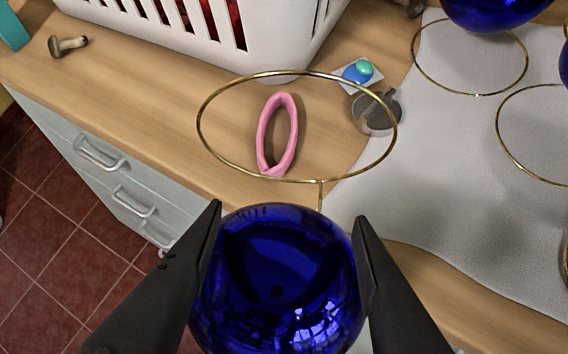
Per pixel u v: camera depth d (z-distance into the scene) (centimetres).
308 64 47.6
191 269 15.3
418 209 37.7
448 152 39.1
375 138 42.1
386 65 45.6
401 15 48.1
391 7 49.0
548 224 33.4
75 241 150.3
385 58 46.0
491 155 37.6
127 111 52.6
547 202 34.2
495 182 36.4
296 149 44.2
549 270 31.9
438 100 41.8
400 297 13.1
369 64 43.7
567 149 35.7
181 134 49.0
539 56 40.5
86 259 146.1
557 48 40.3
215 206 19.6
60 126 75.9
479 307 32.4
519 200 35.0
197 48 50.4
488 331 31.4
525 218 34.2
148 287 14.3
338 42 48.8
